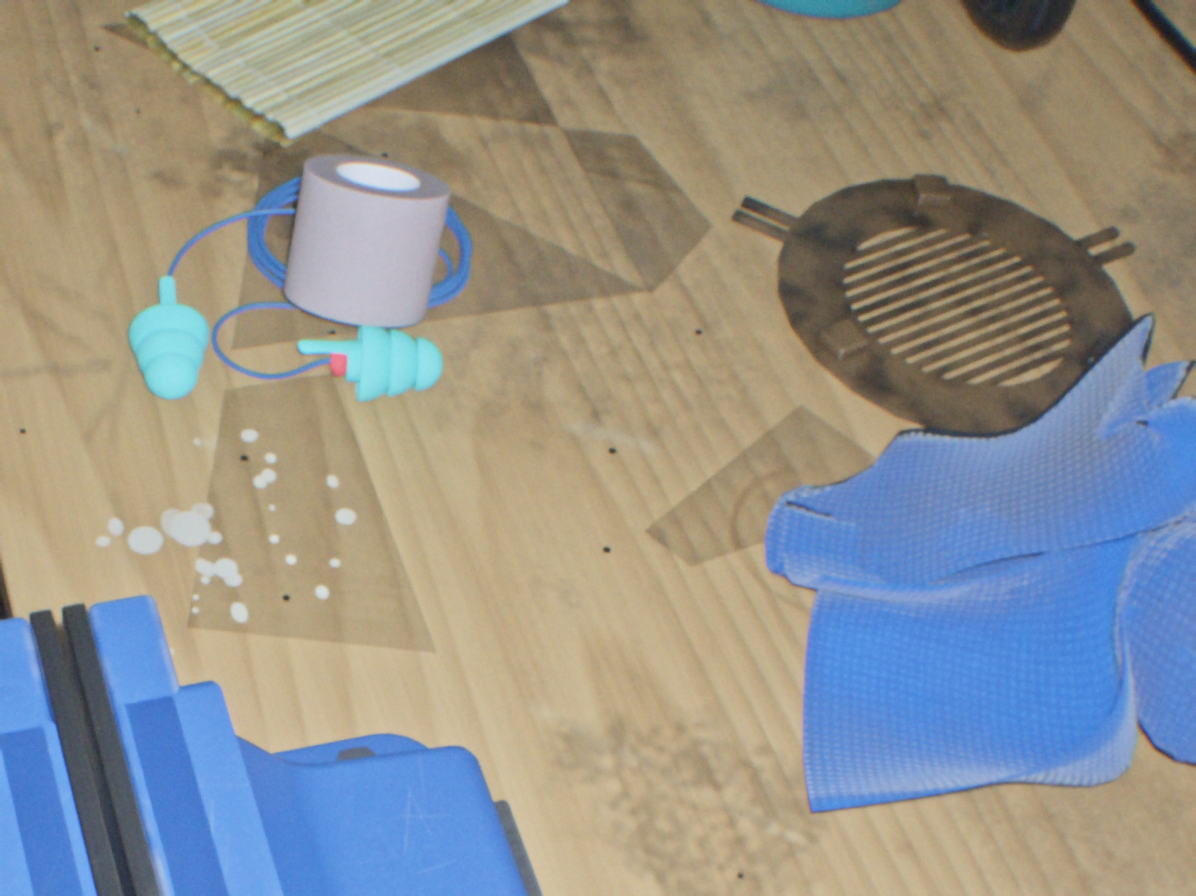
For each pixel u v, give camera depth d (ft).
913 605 2.226
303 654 2.256
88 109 2.745
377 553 2.338
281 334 2.521
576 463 2.429
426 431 2.444
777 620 2.316
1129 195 2.777
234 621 2.276
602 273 2.613
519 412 2.469
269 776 1.812
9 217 2.618
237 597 2.294
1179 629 2.101
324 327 2.531
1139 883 2.150
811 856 2.148
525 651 2.273
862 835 2.165
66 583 2.294
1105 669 2.247
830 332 2.527
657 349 2.542
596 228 2.660
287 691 2.228
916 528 2.340
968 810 2.190
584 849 2.139
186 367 2.380
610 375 2.512
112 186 2.659
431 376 2.414
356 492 2.386
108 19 2.859
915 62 2.911
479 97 2.799
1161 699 2.137
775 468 2.443
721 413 2.488
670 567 2.350
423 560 2.336
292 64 2.772
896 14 2.975
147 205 2.641
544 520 2.378
